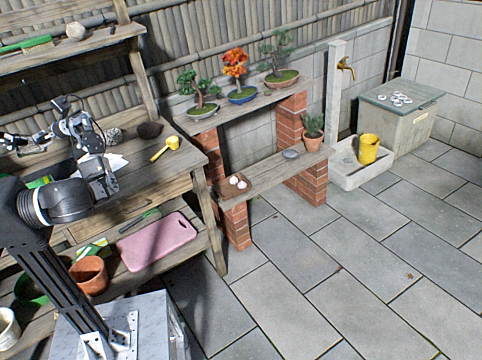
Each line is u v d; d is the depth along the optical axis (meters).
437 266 1.923
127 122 1.757
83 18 1.621
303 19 2.277
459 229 2.101
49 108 1.719
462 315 1.698
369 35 2.655
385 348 1.620
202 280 2.034
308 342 1.684
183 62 1.971
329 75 2.393
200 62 2.047
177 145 1.556
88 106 1.830
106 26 1.690
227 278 2.026
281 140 2.377
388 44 2.826
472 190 2.336
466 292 1.786
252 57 2.221
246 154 2.587
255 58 2.246
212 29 1.984
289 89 1.993
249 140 2.532
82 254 1.876
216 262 1.951
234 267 2.080
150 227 1.954
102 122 1.688
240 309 1.862
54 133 1.097
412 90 2.597
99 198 0.938
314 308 1.817
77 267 1.668
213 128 1.841
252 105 1.895
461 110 2.546
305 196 2.431
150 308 1.388
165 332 1.302
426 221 2.179
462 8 2.254
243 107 1.890
